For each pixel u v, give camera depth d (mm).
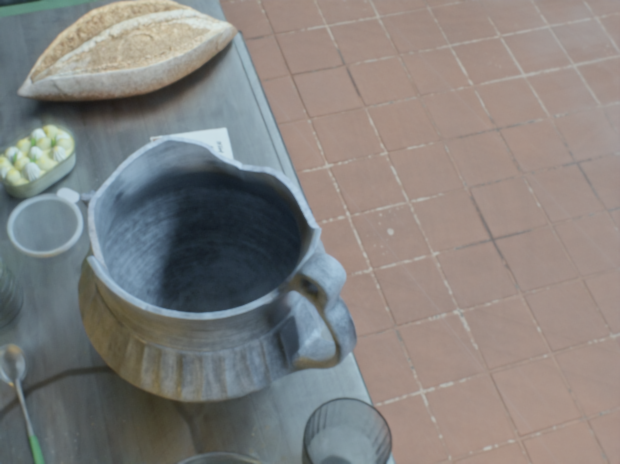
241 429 873
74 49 1072
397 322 1940
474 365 1897
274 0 2481
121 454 850
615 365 1922
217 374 756
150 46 1064
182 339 731
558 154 2244
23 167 970
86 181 1025
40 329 917
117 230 878
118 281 884
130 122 1079
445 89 2340
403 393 1847
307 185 2130
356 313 1945
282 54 2368
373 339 1912
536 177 2197
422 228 2087
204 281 942
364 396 903
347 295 1969
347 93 2305
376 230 2072
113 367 784
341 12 2474
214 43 1116
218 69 1139
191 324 702
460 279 2014
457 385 1868
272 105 2264
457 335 1934
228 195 911
